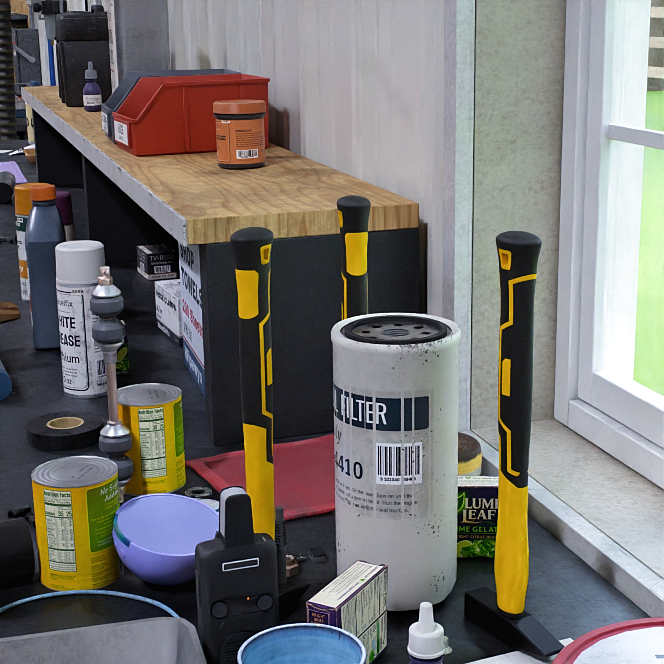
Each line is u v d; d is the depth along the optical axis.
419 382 1.025
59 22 2.795
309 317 1.491
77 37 2.802
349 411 1.047
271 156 1.941
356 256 1.138
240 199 1.544
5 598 1.126
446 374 1.039
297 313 1.485
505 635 1.030
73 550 1.124
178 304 1.897
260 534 0.971
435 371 1.029
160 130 1.963
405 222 1.499
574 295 1.436
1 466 1.442
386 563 1.063
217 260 1.441
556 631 1.052
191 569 1.113
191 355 1.752
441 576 1.081
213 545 0.952
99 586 1.140
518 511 1.003
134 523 1.134
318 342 1.502
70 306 1.648
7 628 1.073
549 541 1.223
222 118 1.791
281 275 1.468
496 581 1.033
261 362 1.008
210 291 1.447
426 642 0.873
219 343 1.465
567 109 1.402
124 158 1.946
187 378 1.759
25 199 2.158
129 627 0.972
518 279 0.954
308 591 1.130
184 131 1.976
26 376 1.780
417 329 1.074
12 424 1.582
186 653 0.965
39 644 0.956
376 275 1.504
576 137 1.390
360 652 0.852
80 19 2.797
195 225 1.423
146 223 2.527
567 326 1.449
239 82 1.987
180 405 1.354
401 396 1.025
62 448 1.486
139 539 1.113
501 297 0.972
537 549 1.206
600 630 0.724
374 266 1.500
